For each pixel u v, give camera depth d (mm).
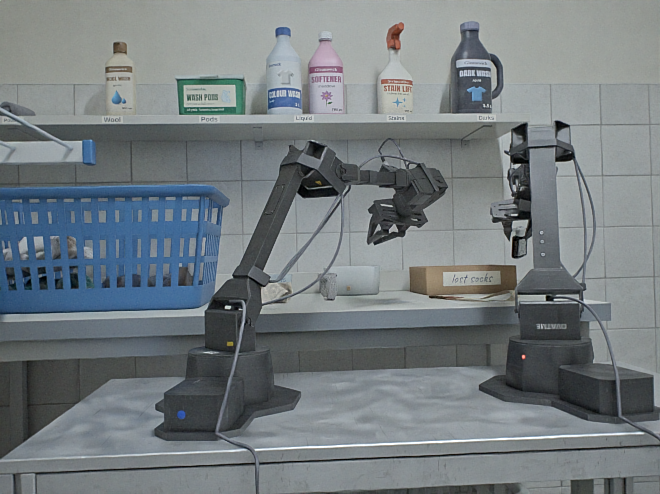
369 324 1256
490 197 1916
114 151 1824
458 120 1658
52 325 1205
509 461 771
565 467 775
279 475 752
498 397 973
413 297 1577
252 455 749
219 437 772
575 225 1937
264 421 873
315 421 867
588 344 976
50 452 755
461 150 1910
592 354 986
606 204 1946
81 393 1809
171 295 1365
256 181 1858
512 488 1486
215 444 772
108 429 851
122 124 1590
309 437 792
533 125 1932
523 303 1015
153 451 750
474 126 1721
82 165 1816
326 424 851
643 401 838
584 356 964
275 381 1148
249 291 962
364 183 1183
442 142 1906
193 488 746
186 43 1852
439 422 847
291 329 1243
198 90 1649
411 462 763
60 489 736
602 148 1947
